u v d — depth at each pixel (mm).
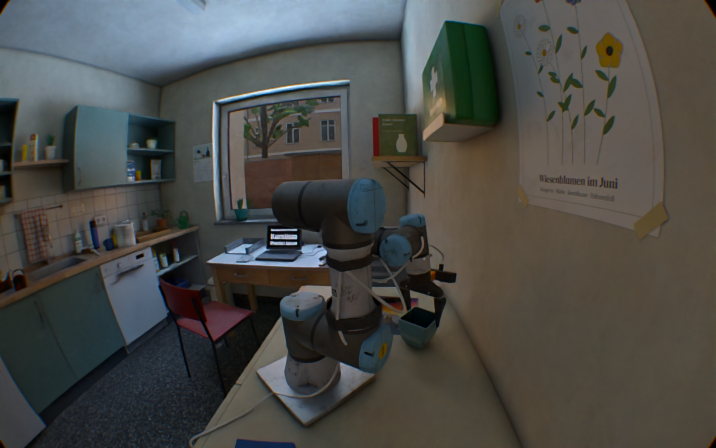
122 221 1804
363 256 345
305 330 414
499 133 459
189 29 1302
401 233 502
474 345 588
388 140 1416
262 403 417
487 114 433
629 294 146
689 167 68
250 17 1388
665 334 86
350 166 2378
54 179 993
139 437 694
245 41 1744
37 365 432
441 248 1019
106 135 1345
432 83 594
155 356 1455
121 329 1308
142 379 1162
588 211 222
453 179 829
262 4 1253
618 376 131
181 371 1374
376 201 327
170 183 2416
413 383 483
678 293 81
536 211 348
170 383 1222
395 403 428
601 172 193
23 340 386
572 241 256
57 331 694
